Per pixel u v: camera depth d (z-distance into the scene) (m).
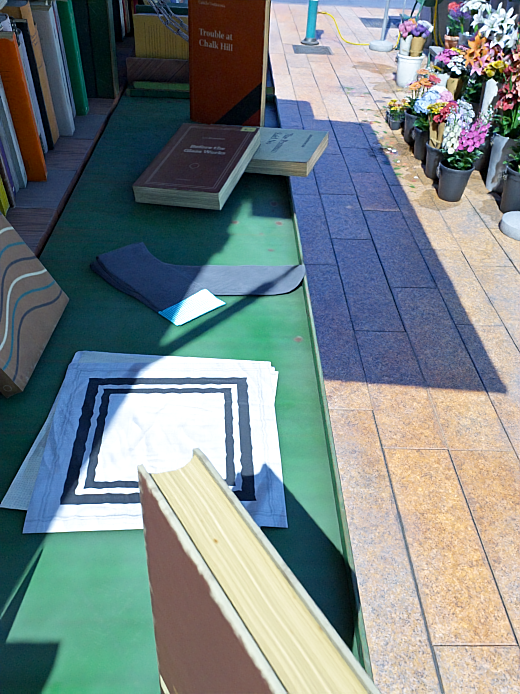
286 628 0.196
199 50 1.104
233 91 1.115
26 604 0.406
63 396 0.557
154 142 1.086
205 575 0.207
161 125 1.158
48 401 0.558
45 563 0.430
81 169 1.020
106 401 0.555
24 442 0.517
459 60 4.217
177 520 0.223
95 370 0.588
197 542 0.220
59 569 0.427
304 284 0.709
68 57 1.121
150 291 0.692
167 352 0.622
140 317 0.667
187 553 0.216
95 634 0.392
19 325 0.580
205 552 0.217
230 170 0.879
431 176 3.867
